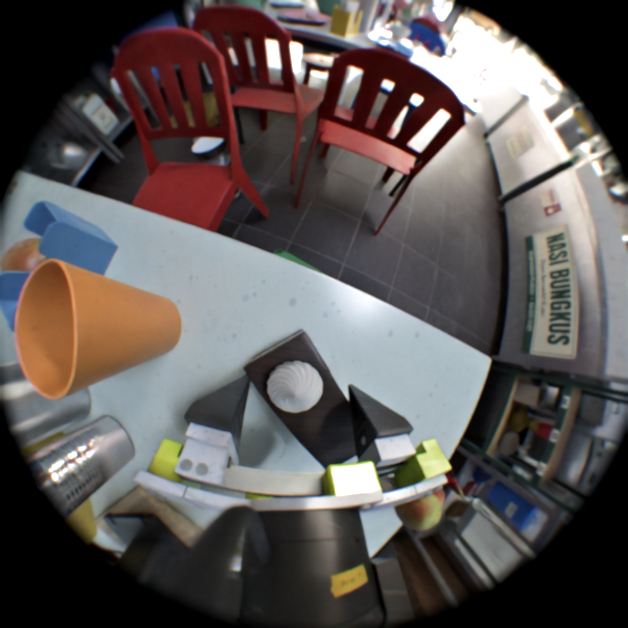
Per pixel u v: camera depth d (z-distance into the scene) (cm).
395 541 78.7
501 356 96.4
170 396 14.2
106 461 8.1
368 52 16.3
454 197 116.7
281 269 16.9
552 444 38.7
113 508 8.7
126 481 11.1
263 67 29.9
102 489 9.8
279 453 15.5
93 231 10.5
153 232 14.9
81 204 12.5
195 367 15.0
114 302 6.5
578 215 47.3
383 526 16.2
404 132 36.4
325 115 39.5
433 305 103.6
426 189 111.4
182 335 15.0
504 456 80.2
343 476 5.7
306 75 66.8
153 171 43.1
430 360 18.6
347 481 5.5
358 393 12.8
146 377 13.8
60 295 5.1
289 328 16.6
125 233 14.2
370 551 15.4
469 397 19.5
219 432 7.0
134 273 14.3
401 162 57.8
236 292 16.1
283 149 96.7
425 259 104.9
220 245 16.1
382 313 18.0
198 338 15.3
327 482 5.6
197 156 54.8
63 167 41.5
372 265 98.8
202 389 14.9
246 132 93.9
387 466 7.6
